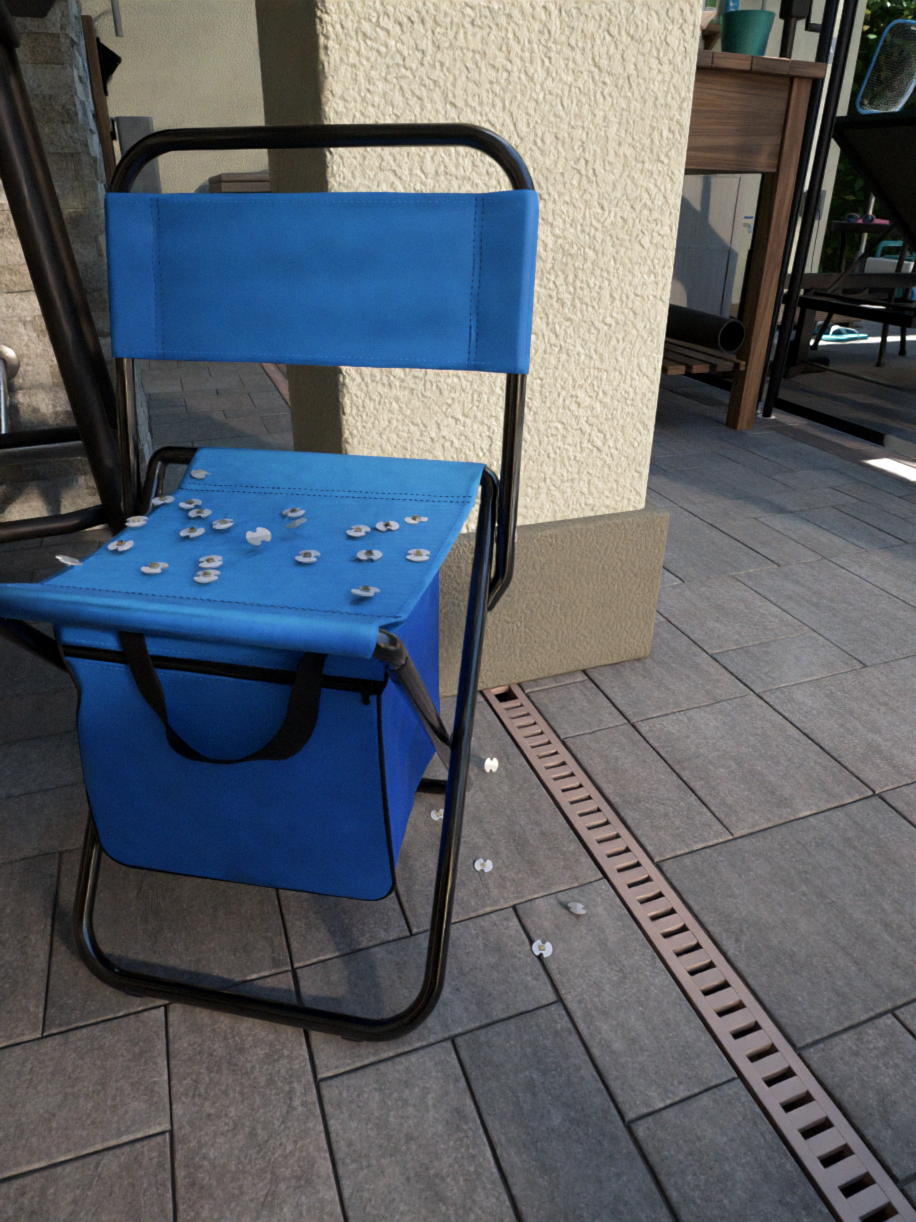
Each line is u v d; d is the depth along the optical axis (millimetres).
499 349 536
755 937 618
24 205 596
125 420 599
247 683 459
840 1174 461
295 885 537
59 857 692
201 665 460
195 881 667
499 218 514
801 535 1356
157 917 632
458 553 826
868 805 753
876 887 662
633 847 705
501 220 514
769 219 1728
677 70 694
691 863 688
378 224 533
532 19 636
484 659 902
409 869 680
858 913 638
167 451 619
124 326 579
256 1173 463
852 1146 475
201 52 2859
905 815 741
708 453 1782
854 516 1438
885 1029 545
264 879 539
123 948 605
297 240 544
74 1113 491
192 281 568
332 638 373
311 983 580
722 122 1592
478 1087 511
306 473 589
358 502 564
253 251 552
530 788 775
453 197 520
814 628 1064
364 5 592
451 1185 458
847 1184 460
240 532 530
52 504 1313
